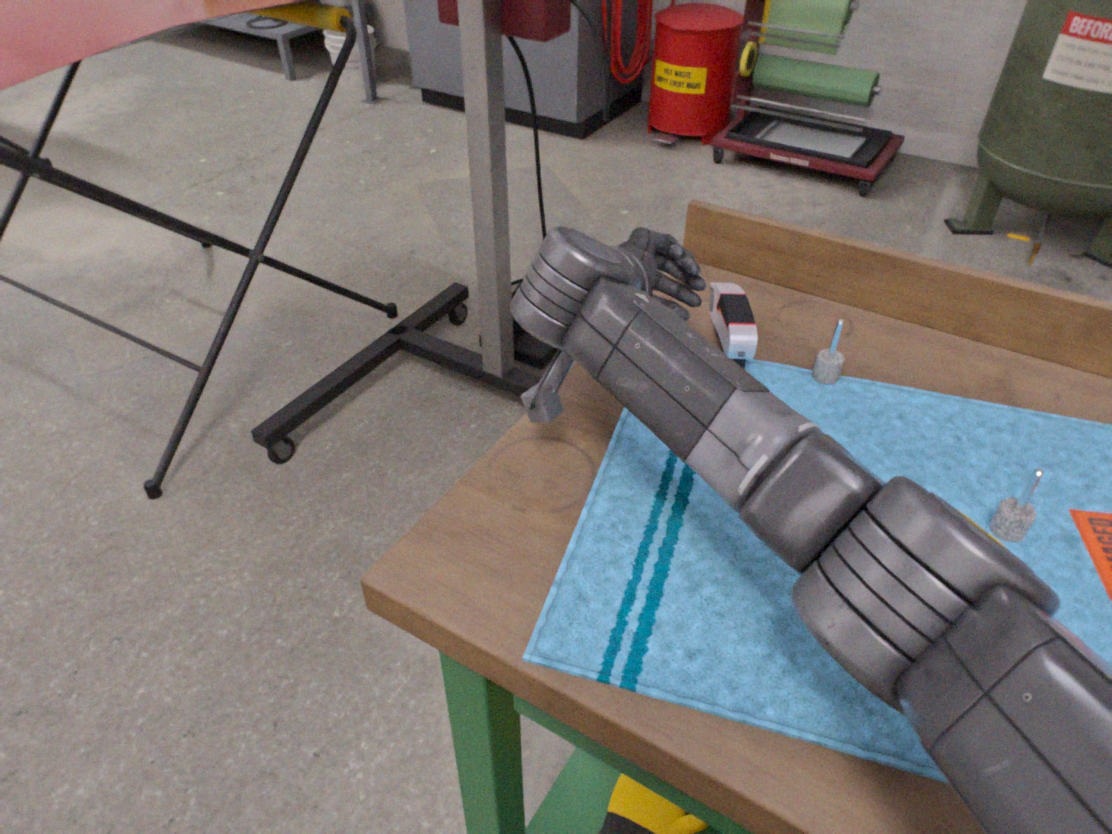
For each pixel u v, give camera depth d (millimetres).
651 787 644
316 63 4359
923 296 837
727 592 589
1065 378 788
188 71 4248
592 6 3258
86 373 2285
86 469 1992
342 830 1343
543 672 544
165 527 1848
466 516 651
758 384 506
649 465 690
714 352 519
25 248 2824
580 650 552
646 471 684
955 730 324
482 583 600
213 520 1864
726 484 475
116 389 2231
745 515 460
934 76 3233
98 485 1950
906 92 3316
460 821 1354
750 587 592
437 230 2934
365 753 1443
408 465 2002
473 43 1556
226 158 3412
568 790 1190
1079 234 2898
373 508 1892
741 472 465
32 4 1714
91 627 1645
